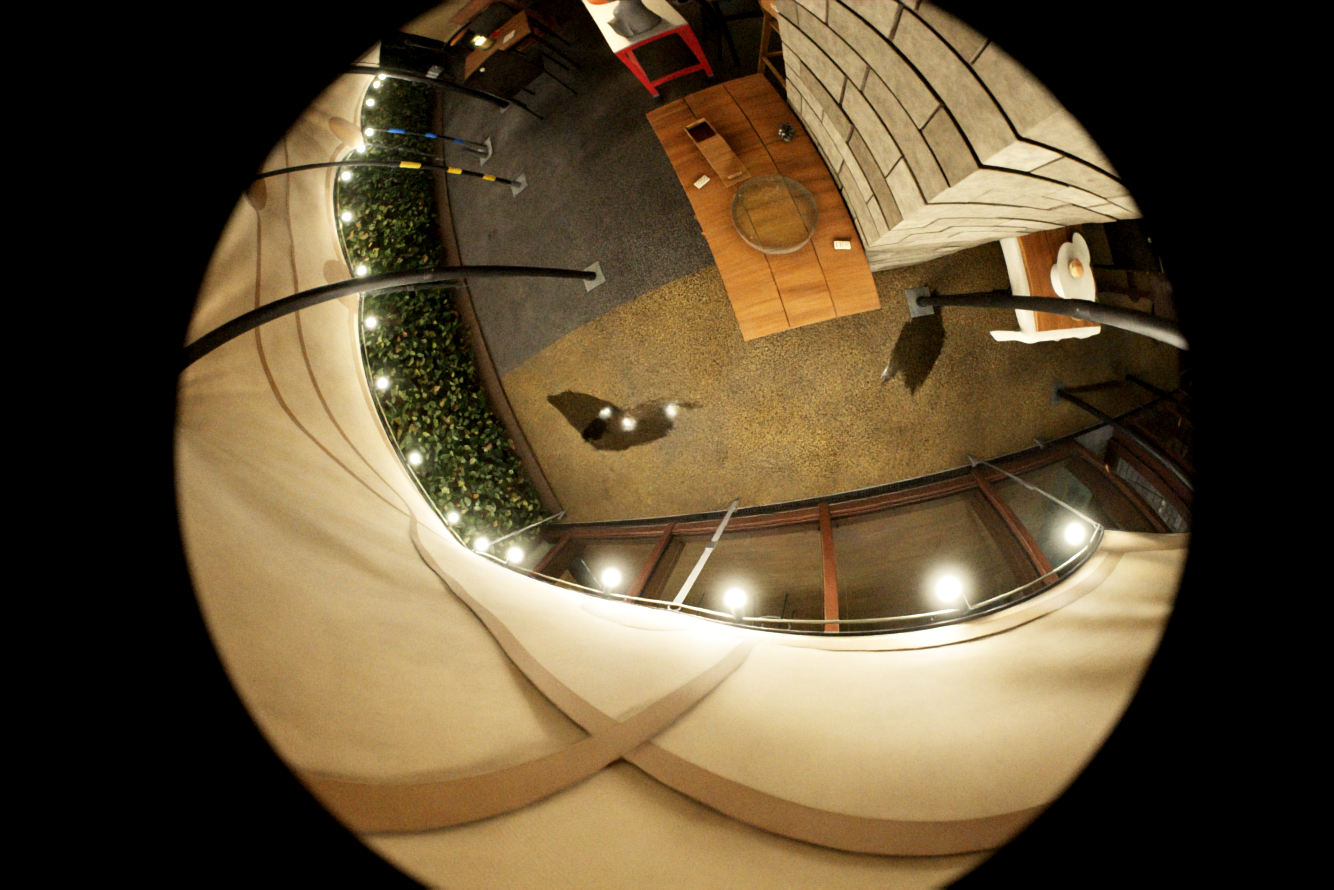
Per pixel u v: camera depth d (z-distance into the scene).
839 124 0.301
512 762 0.092
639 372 1.992
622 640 0.492
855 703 0.225
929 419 1.475
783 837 0.051
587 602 0.866
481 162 1.429
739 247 0.728
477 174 1.118
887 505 1.673
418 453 1.827
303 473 0.368
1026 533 0.810
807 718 0.212
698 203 0.692
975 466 1.444
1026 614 0.242
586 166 1.368
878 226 0.459
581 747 0.133
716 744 0.165
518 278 1.928
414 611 0.237
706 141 0.543
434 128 1.134
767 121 0.484
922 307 1.215
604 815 0.068
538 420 2.504
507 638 0.310
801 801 0.083
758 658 0.436
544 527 3.157
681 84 0.891
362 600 0.170
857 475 1.809
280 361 0.330
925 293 1.170
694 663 0.395
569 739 0.143
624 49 0.455
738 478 2.115
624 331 1.889
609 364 2.035
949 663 0.250
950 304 0.879
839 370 1.573
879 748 0.126
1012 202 0.142
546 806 0.062
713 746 0.162
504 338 2.233
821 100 0.276
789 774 0.117
